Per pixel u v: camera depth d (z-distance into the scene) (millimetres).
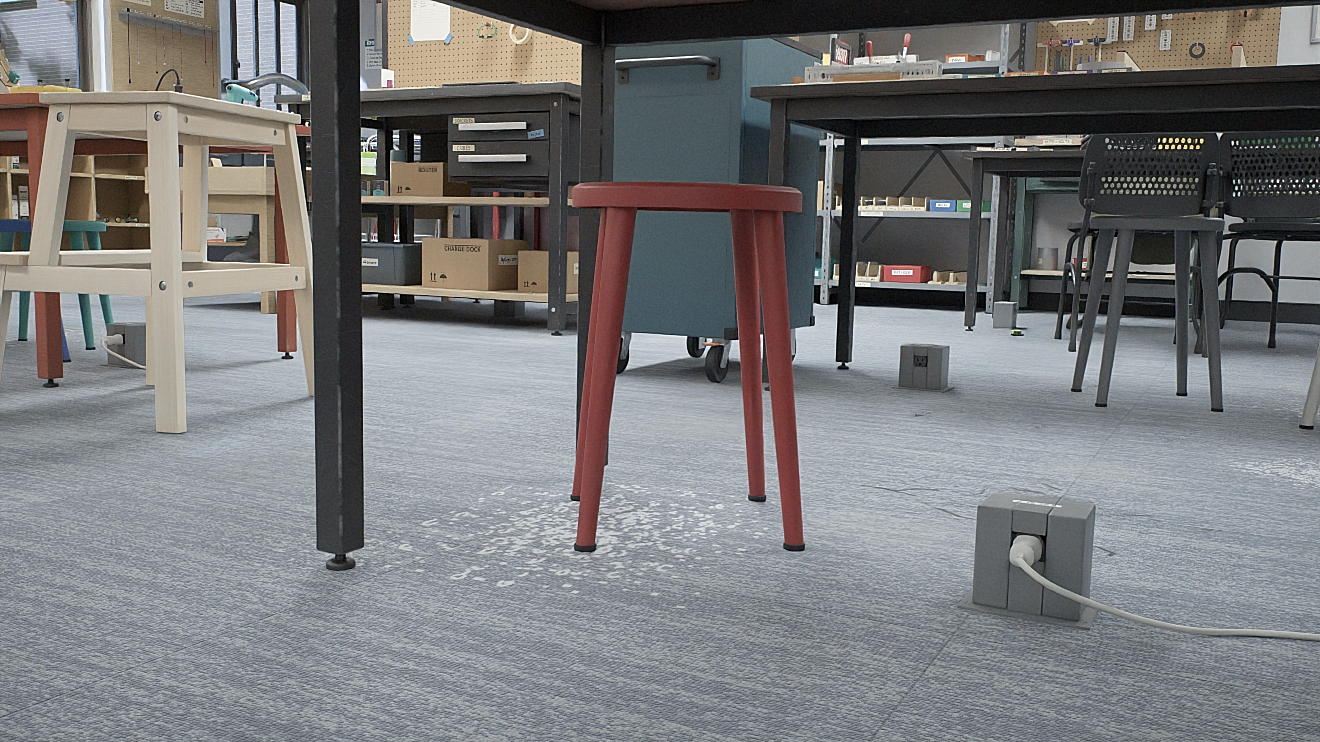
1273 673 1055
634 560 1368
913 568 1362
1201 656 1094
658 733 900
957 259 6453
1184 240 2845
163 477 1750
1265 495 1799
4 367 2967
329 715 919
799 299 3321
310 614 1155
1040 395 2885
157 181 2108
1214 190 3906
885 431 2305
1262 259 5751
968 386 3027
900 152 6545
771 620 1168
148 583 1241
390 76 4462
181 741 868
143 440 2037
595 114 1723
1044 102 2491
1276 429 2441
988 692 996
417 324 4516
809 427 2332
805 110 2744
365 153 5469
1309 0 1292
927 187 6493
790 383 1417
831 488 1779
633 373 3139
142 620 1126
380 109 4459
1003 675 1035
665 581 1289
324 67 1232
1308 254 5656
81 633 1087
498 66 4904
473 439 2118
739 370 3261
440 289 4501
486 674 1011
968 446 2162
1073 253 6164
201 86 7382
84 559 1322
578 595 1233
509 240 4550
